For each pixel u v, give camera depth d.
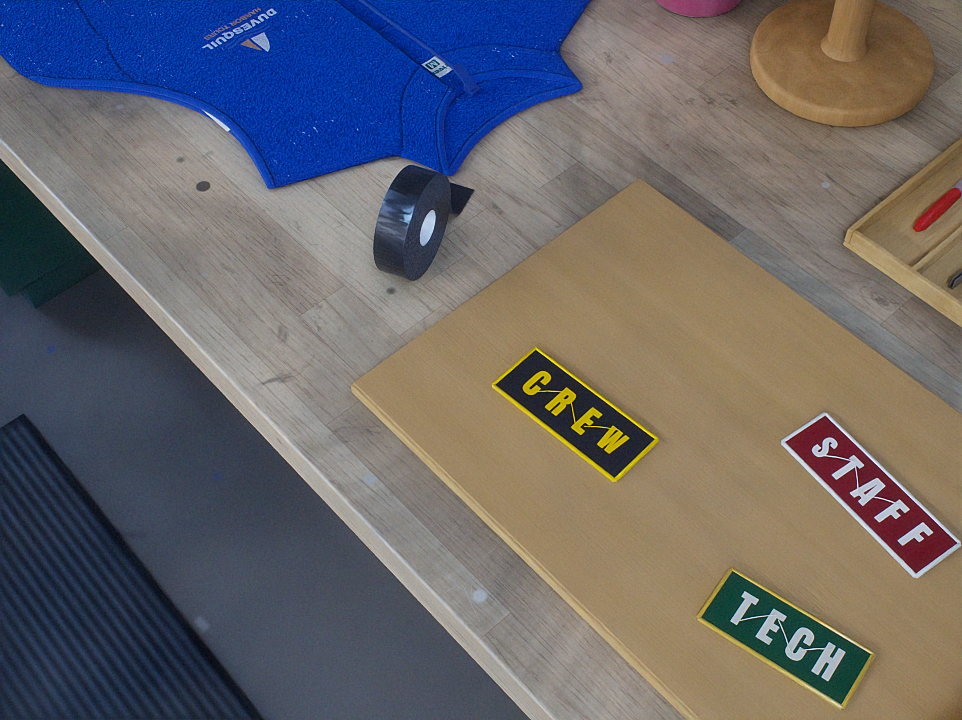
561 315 0.953
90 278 2.199
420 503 0.879
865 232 1.001
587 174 1.054
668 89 1.110
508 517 0.856
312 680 1.763
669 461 0.877
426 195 0.945
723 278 0.969
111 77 1.130
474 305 0.962
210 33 1.157
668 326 0.944
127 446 1.997
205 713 1.731
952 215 1.008
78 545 1.887
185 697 1.745
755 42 1.115
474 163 1.066
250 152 1.071
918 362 0.933
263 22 1.164
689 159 1.060
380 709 1.735
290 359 0.954
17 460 1.977
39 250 2.074
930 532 0.835
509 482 0.871
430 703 1.738
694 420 0.895
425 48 1.142
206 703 1.739
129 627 1.808
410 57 1.132
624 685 0.798
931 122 1.076
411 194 0.934
